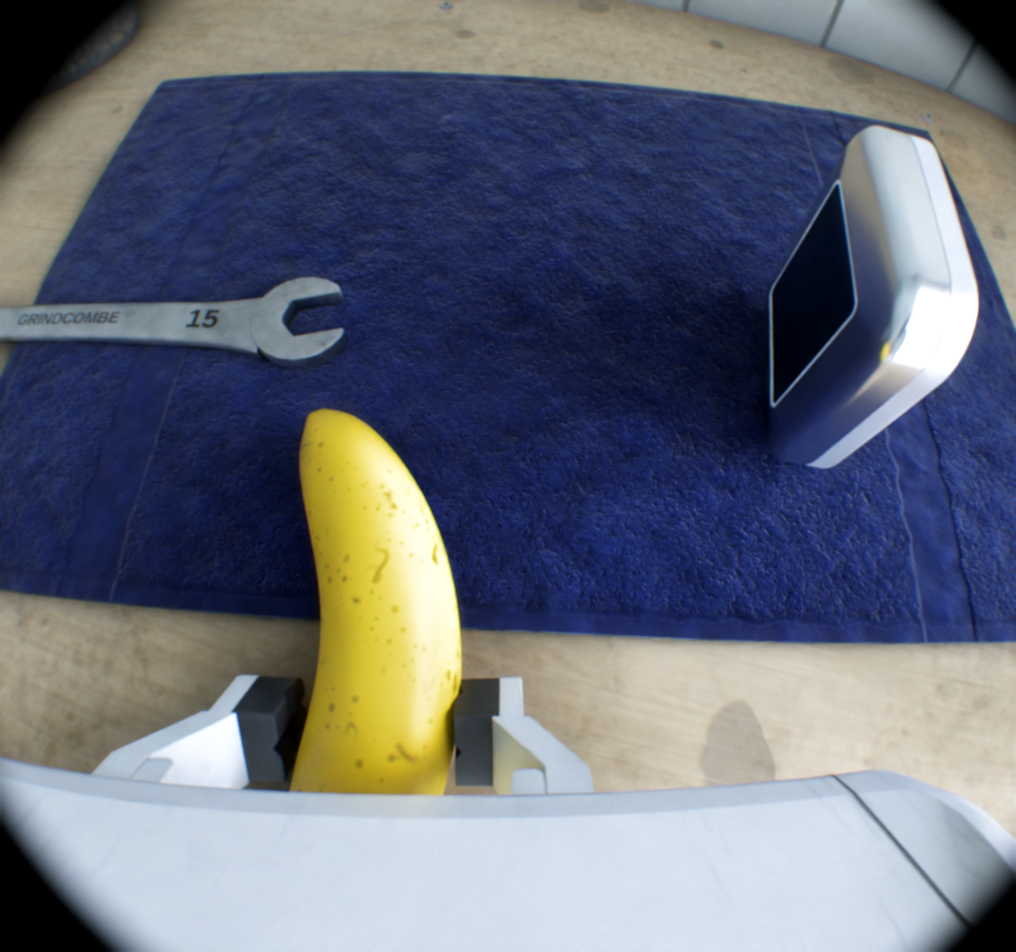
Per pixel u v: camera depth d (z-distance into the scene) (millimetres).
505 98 235
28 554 150
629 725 145
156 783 76
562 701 146
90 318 177
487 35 263
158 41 264
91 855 60
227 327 176
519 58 255
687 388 180
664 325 190
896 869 61
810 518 165
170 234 200
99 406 170
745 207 214
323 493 127
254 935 53
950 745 144
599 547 159
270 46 257
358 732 104
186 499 159
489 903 60
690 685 149
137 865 60
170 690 143
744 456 172
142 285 189
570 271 197
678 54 263
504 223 205
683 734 144
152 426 168
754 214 213
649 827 71
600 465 169
